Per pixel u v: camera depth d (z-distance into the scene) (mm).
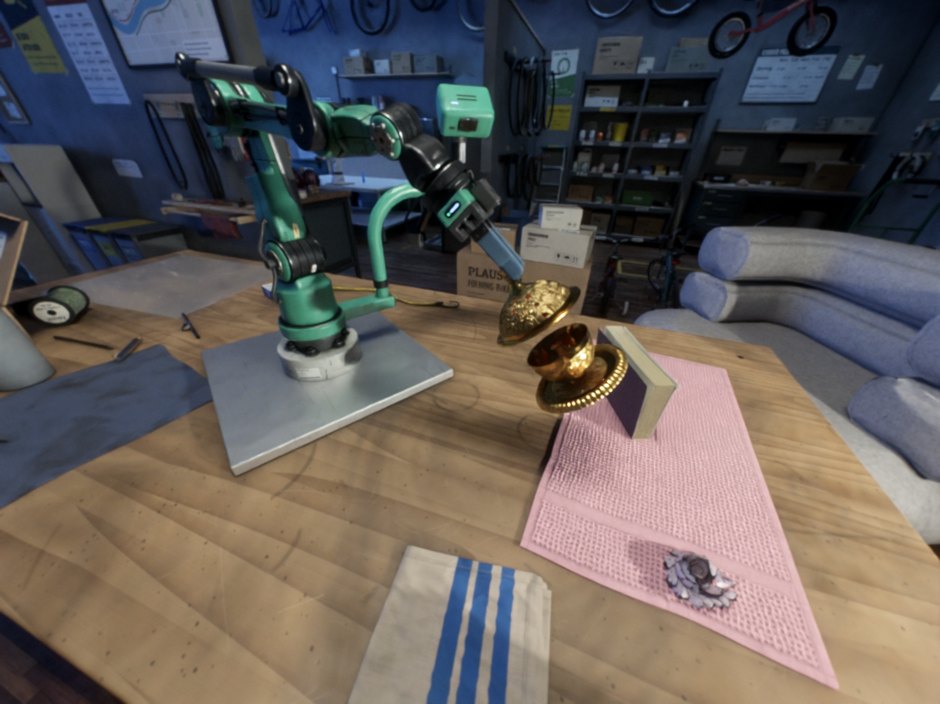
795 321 1517
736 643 306
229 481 433
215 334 752
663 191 4895
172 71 2080
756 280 1551
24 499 404
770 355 746
